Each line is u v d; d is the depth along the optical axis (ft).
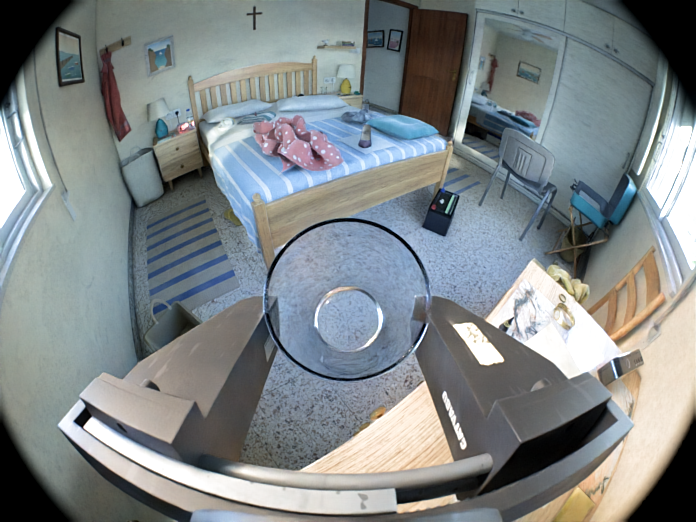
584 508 0.360
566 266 5.368
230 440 0.175
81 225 2.549
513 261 5.372
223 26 4.970
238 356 0.226
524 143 4.538
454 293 4.686
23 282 0.888
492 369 0.200
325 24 6.804
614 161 4.192
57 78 1.163
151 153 5.808
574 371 0.997
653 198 1.906
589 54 2.951
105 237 3.544
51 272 1.471
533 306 1.334
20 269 0.864
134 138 5.632
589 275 4.376
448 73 8.905
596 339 1.132
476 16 5.162
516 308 1.326
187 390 0.170
